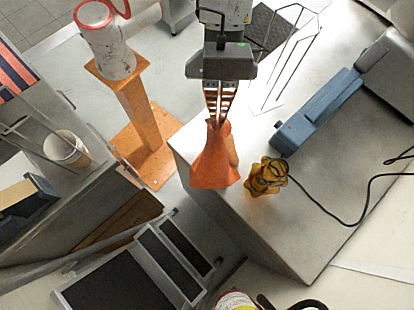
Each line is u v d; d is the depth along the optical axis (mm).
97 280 662
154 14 752
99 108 1747
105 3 689
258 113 775
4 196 562
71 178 680
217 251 1480
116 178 785
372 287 467
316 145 753
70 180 678
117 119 1725
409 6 609
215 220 1290
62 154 641
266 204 694
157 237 1046
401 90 720
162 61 1883
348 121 781
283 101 797
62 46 1899
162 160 1629
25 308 634
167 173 1603
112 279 694
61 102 750
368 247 578
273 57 848
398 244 505
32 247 711
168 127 1702
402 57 659
